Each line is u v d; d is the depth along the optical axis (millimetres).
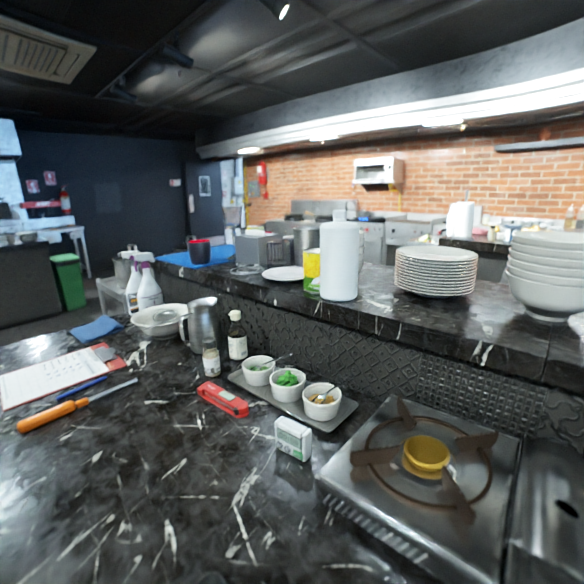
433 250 838
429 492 412
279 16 1567
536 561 310
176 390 784
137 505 468
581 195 3118
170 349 1003
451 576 332
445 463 443
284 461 561
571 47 2206
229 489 501
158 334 1028
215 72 2989
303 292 816
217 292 1078
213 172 7207
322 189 5447
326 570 376
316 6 1977
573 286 511
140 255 1182
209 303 1018
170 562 387
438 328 577
